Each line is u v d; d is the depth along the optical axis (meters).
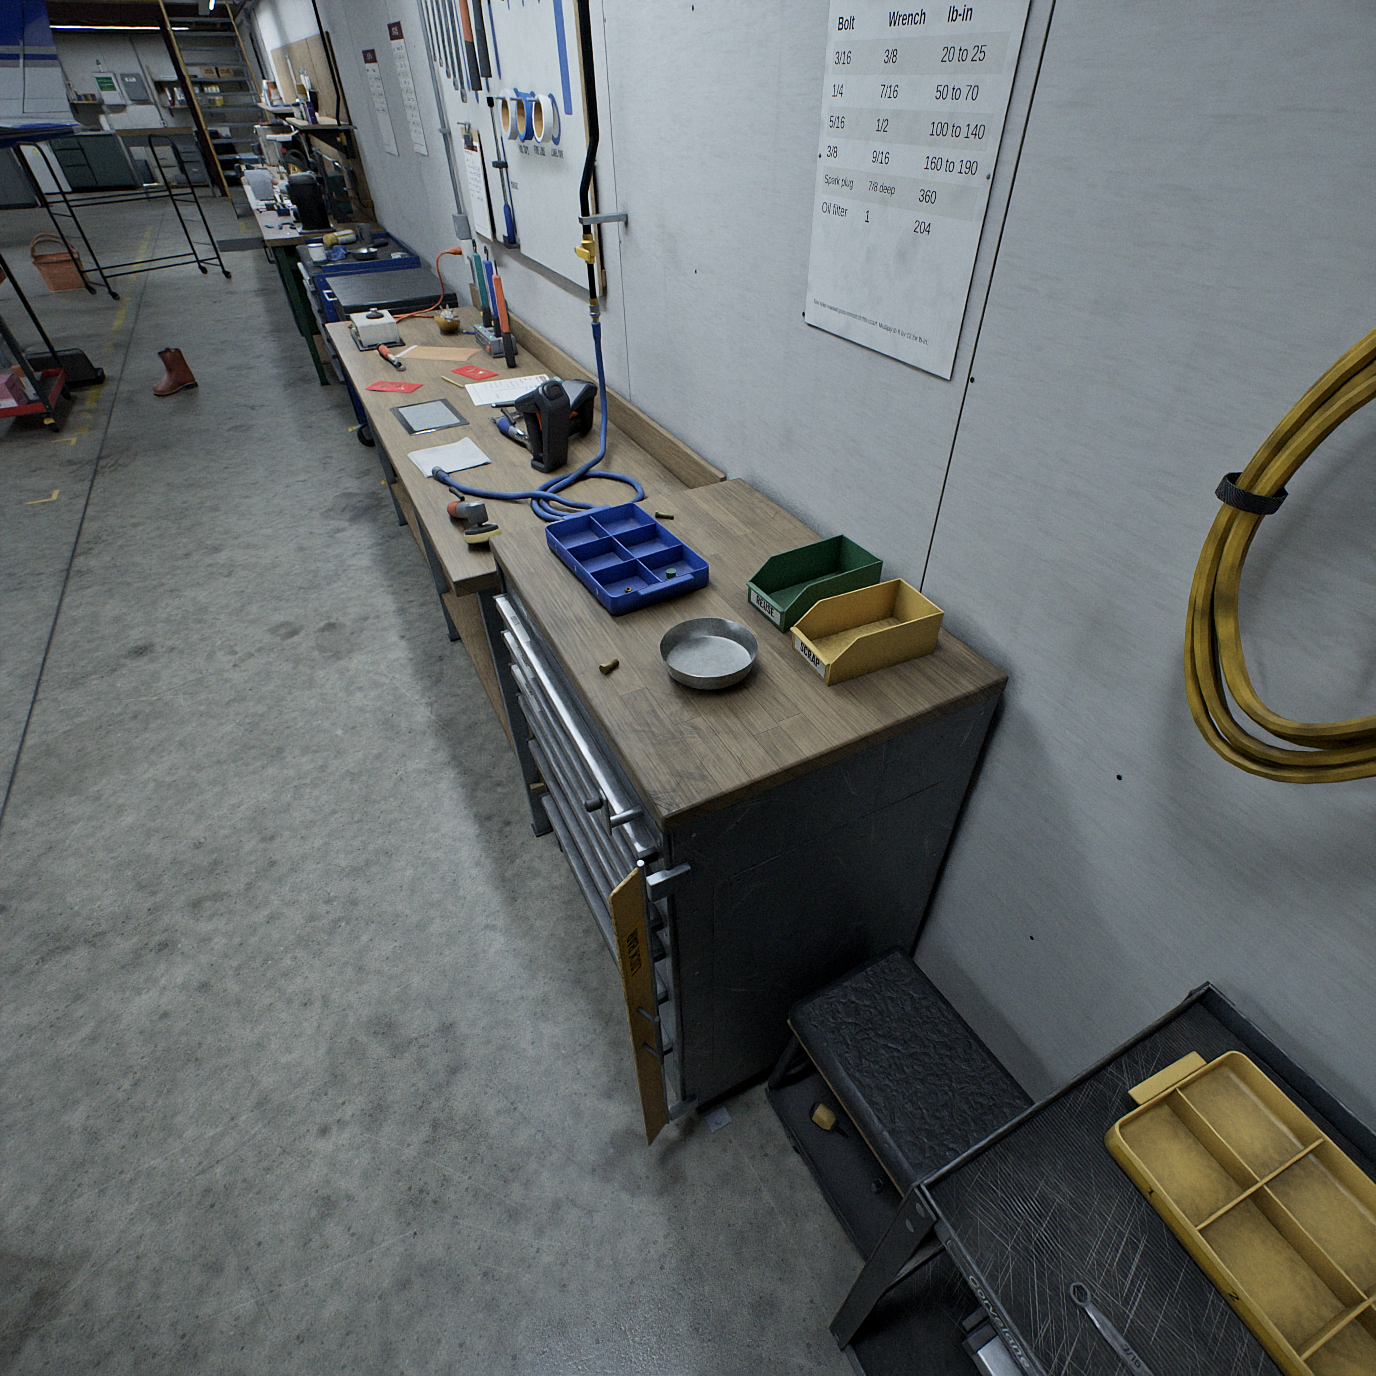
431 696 2.643
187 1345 1.301
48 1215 1.452
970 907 1.357
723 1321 1.315
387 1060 1.668
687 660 1.071
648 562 1.272
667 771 0.921
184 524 3.683
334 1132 1.557
